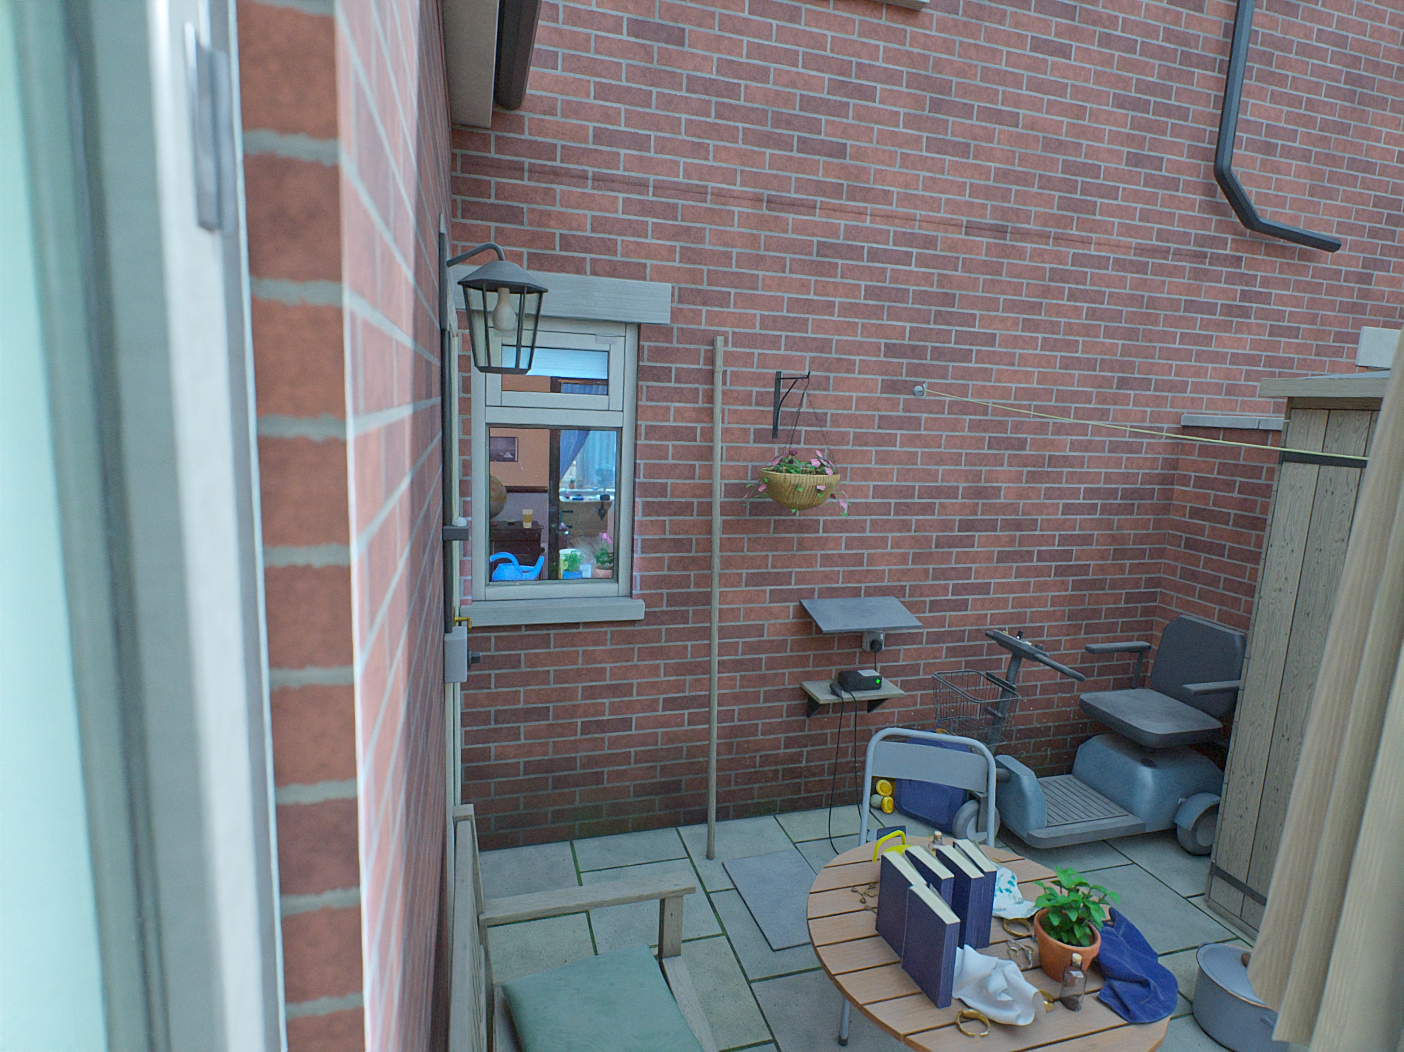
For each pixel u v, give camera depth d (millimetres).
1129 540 3700
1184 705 3349
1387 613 663
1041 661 2939
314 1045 491
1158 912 2818
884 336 3141
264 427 424
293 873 469
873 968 1506
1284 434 2581
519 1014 1624
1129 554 3715
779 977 2420
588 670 3011
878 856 1872
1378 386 2241
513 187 2639
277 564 438
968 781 2421
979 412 3334
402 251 770
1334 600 2433
